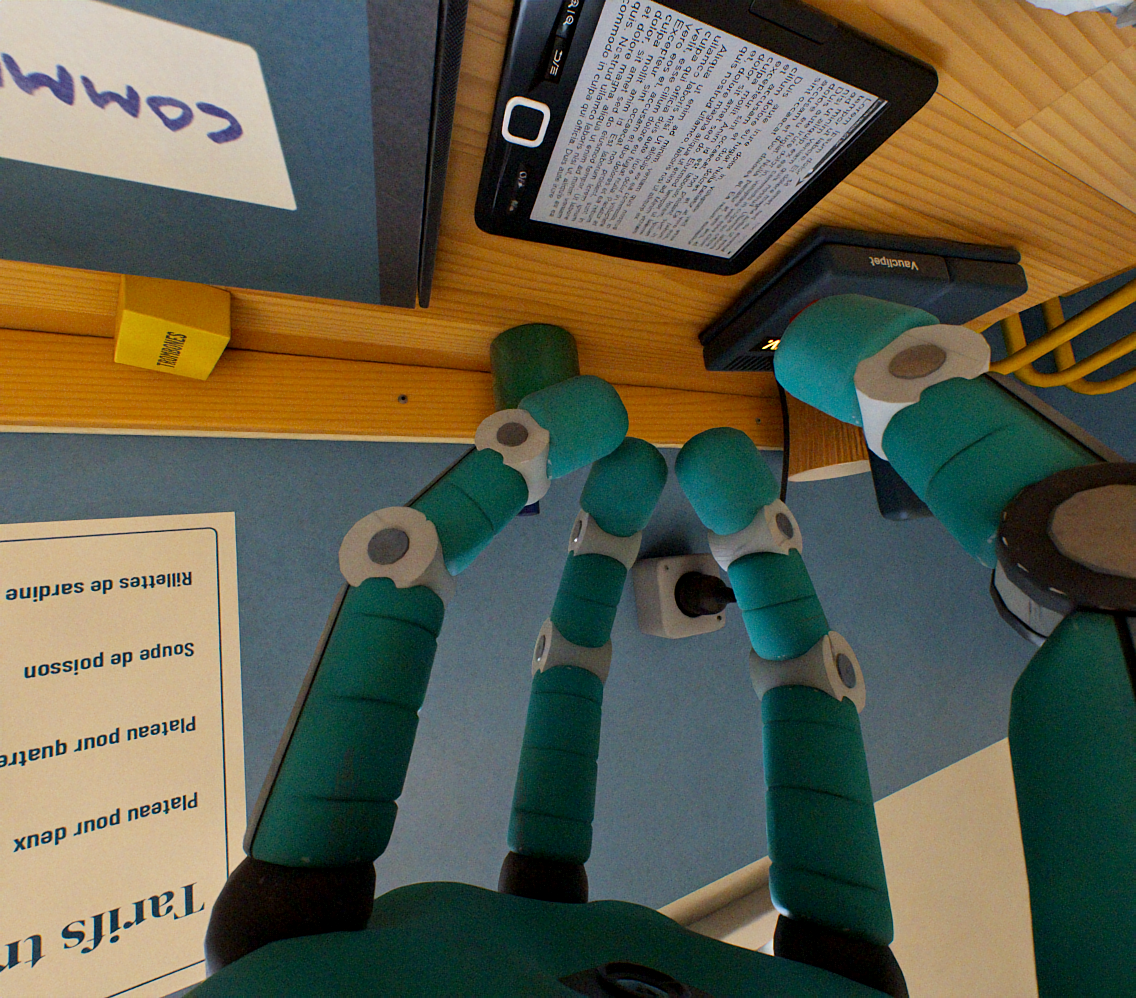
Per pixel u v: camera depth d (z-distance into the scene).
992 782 0.614
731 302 0.319
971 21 0.156
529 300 0.293
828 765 0.082
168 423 0.293
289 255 0.204
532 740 0.102
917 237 0.268
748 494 0.101
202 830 0.280
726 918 0.405
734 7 0.138
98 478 0.287
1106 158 0.223
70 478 0.282
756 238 0.243
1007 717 0.653
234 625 0.303
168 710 0.283
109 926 0.258
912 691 0.576
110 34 0.120
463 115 0.171
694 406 0.479
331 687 0.063
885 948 0.070
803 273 0.252
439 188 0.178
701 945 0.065
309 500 0.334
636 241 0.238
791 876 0.077
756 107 0.173
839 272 0.239
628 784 0.400
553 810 0.092
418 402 0.360
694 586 0.385
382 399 0.349
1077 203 0.253
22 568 0.266
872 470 0.331
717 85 0.163
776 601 0.098
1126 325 0.755
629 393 0.447
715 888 0.418
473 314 0.302
